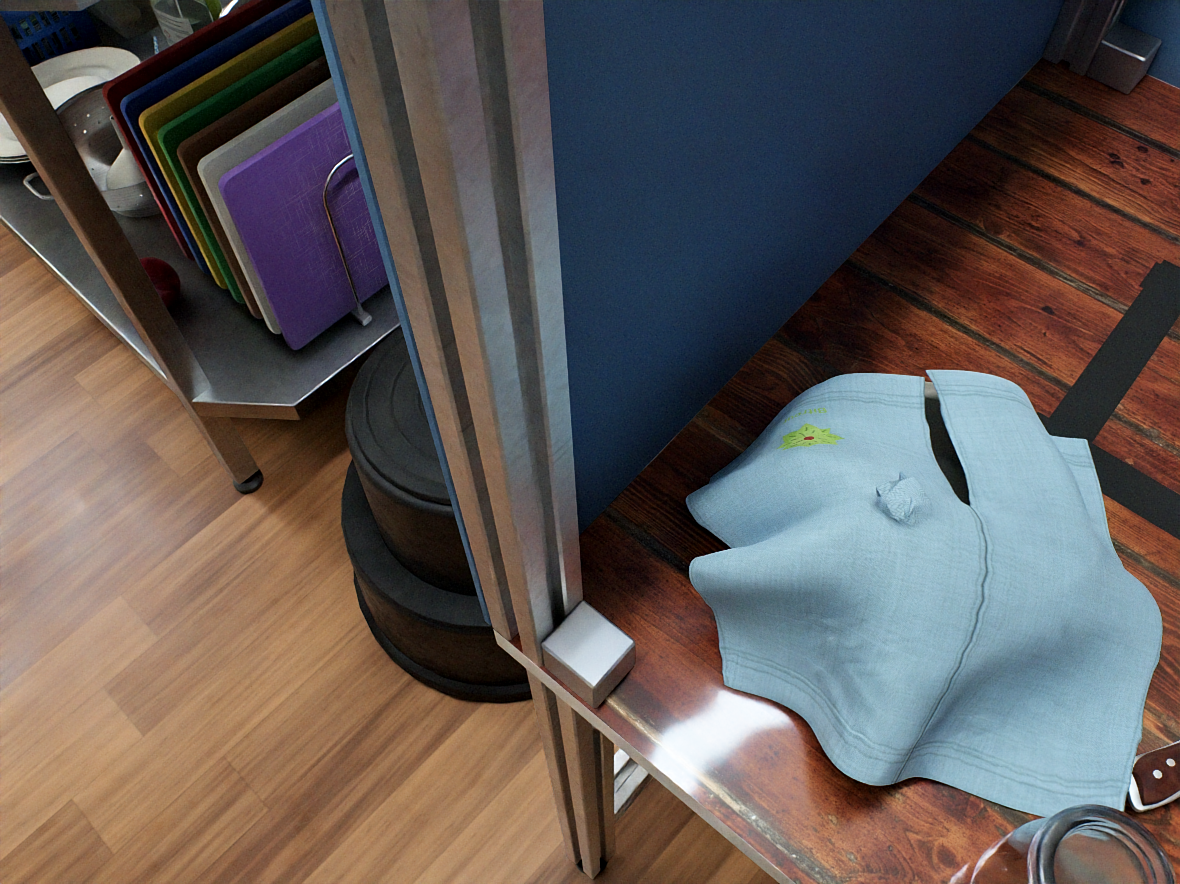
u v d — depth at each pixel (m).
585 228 0.417
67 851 1.244
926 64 0.639
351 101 0.274
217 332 1.371
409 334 0.363
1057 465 0.559
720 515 0.553
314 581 1.440
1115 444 0.654
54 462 1.559
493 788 1.278
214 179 1.115
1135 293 0.723
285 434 1.578
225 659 1.379
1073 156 0.801
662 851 1.232
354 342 1.356
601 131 0.385
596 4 0.338
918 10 0.574
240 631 1.401
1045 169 0.794
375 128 0.276
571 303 0.445
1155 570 0.605
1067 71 0.859
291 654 1.381
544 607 0.523
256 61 1.208
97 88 1.497
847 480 0.503
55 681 1.366
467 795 1.274
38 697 1.354
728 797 0.539
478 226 0.287
